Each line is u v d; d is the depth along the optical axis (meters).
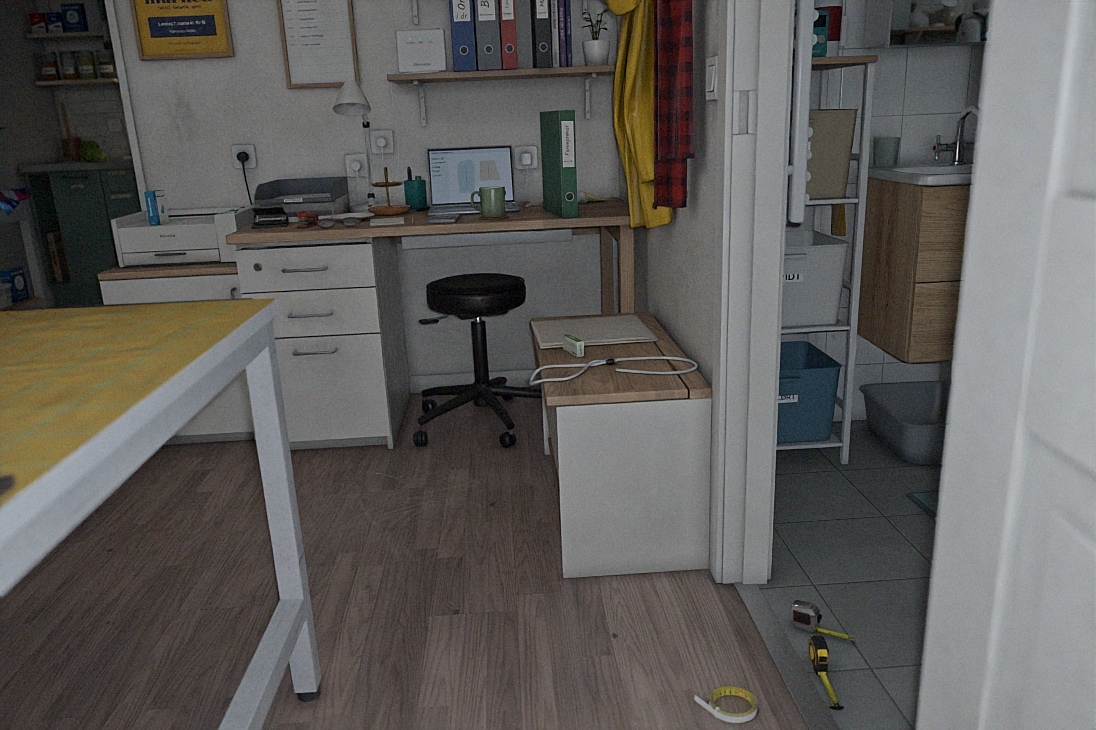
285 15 2.944
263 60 2.988
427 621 1.809
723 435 1.804
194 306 1.366
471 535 2.179
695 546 1.950
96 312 1.352
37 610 1.918
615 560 1.949
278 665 1.342
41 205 5.228
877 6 2.404
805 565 1.964
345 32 2.970
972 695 0.703
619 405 1.840
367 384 2.697
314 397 2.700
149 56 2.949
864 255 2.596
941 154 2.619
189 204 3.115
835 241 2.434
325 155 3.092
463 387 2.983
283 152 3.081
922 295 2.297
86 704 1.591
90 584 2.020
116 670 1.689
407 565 2.044
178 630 1.816
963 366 0.701
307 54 2.984
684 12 1.757
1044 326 0.578
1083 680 0.550
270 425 1.413
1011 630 0.653
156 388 0.929
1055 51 0.555
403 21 2.977
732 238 1.677
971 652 0.703
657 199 1.979
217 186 3.102
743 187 1.650
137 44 2.936
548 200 2.748
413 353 3.325
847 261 2.700
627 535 1.932
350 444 2.821
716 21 1.691
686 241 2.077
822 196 2.299
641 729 1.463
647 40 2.088
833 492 2.331
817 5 2.260
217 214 2.741
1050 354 0.571
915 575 1.902
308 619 1.535
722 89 1.624
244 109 3.031
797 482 2.403
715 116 1.739
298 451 2.801
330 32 2.967
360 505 2.380
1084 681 0.549
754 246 1.672
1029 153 0.590
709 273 1.864
